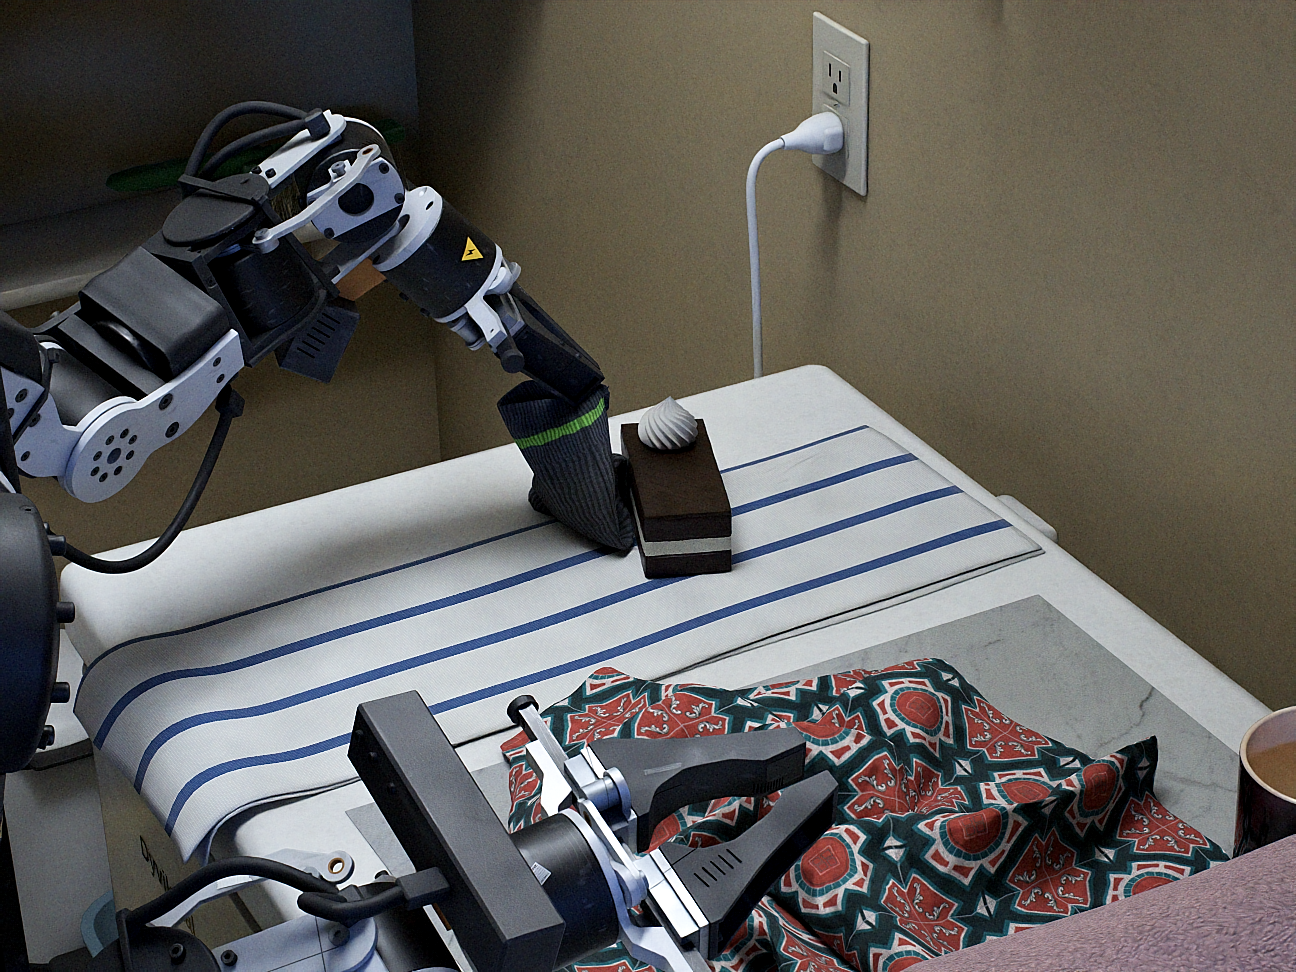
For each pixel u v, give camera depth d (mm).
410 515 1795
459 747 1576
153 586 1729
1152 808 1506
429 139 2745
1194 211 1682
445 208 1644
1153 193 1714
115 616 1702
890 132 1971
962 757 1545
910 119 1943
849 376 2111
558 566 1734
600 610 1690
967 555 1732
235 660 1652
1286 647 1707
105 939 2606
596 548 1751
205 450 2804
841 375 2121
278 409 2823
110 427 1507
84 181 2623
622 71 2327
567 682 1622
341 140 1614
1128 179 1733
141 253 1563
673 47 2234
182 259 1548
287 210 2617
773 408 1907
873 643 1657
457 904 1059
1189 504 1761
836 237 2076
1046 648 1647
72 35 2558
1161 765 1545
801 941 1398
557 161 2488
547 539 1762
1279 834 1372
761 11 2093
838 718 1543
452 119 2680
